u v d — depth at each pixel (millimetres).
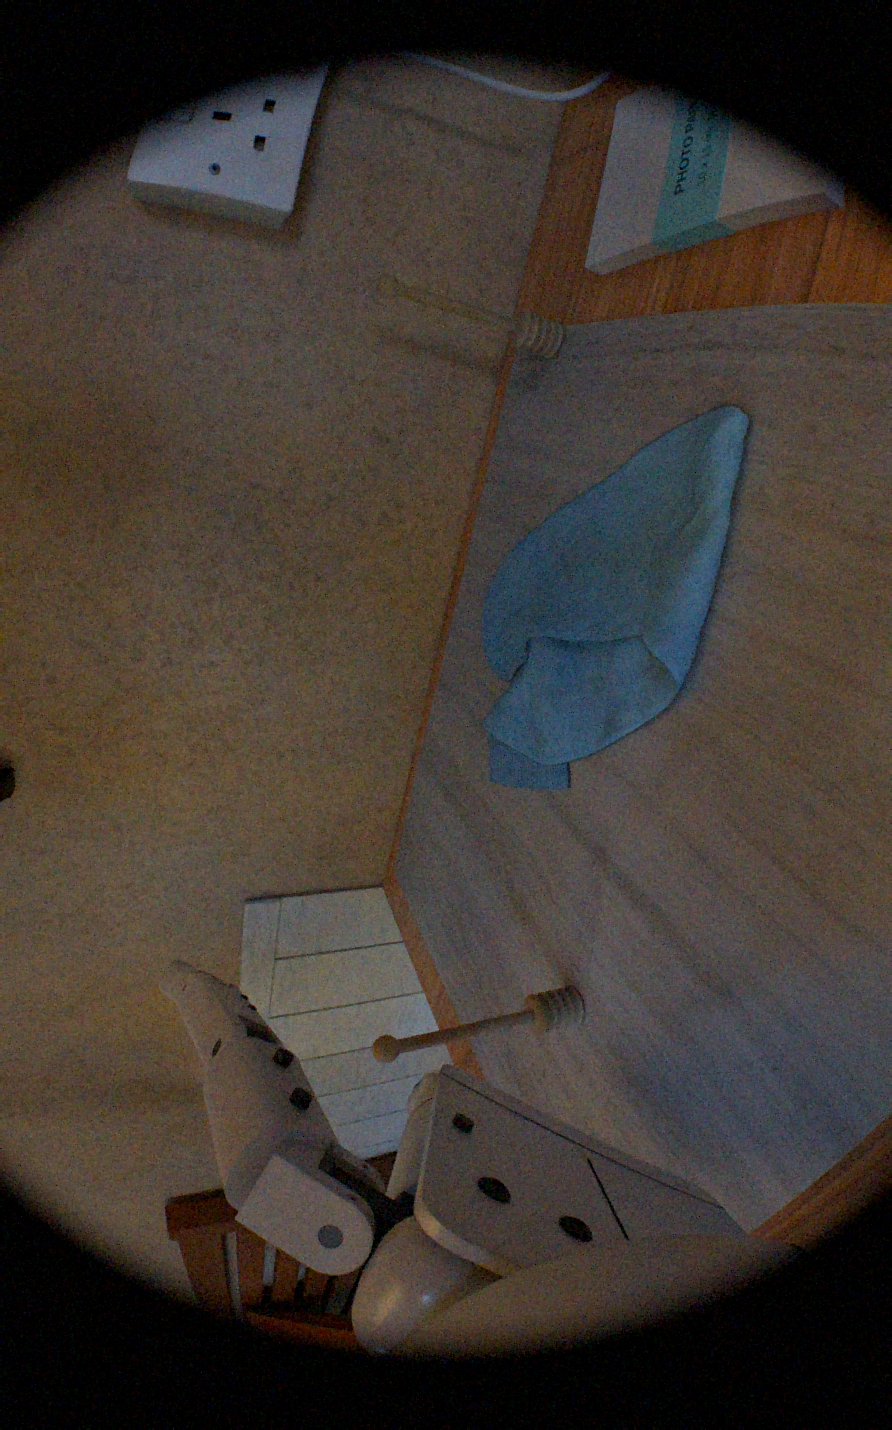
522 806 344
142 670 394
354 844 542
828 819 177
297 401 351
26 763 391
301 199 297
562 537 308
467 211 331
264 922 537
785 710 193
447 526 428
